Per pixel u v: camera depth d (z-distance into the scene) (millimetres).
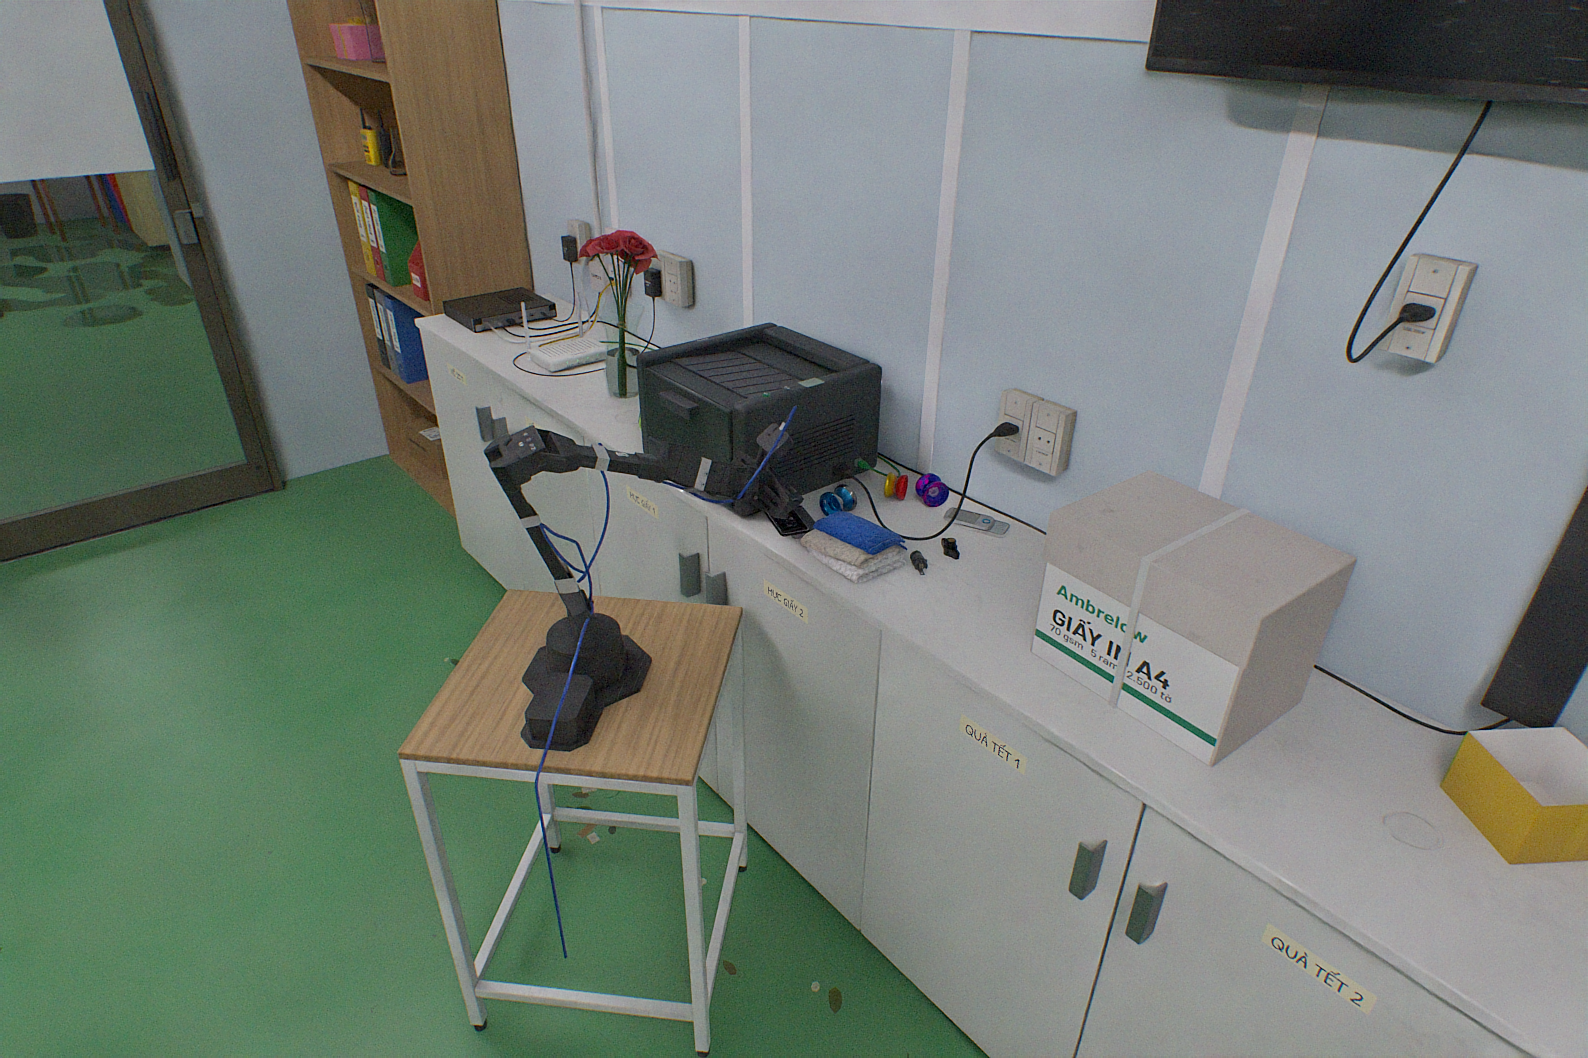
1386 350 1232
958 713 1503
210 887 2127
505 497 2785
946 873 1671
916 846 1717
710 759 2277
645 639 1739
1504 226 1133
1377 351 1283
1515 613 1257
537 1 2608
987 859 1567
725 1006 1902
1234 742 1294
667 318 2633
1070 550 1361
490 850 2230
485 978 1946
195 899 2099
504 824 2298
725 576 1933
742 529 1814
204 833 2259
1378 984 1082
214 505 3627
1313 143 1257
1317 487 1404
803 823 2020
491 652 1698
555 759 1471
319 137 3363
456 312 2815
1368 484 1348
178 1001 1892
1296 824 1199
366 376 3857
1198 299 1451
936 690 1527
